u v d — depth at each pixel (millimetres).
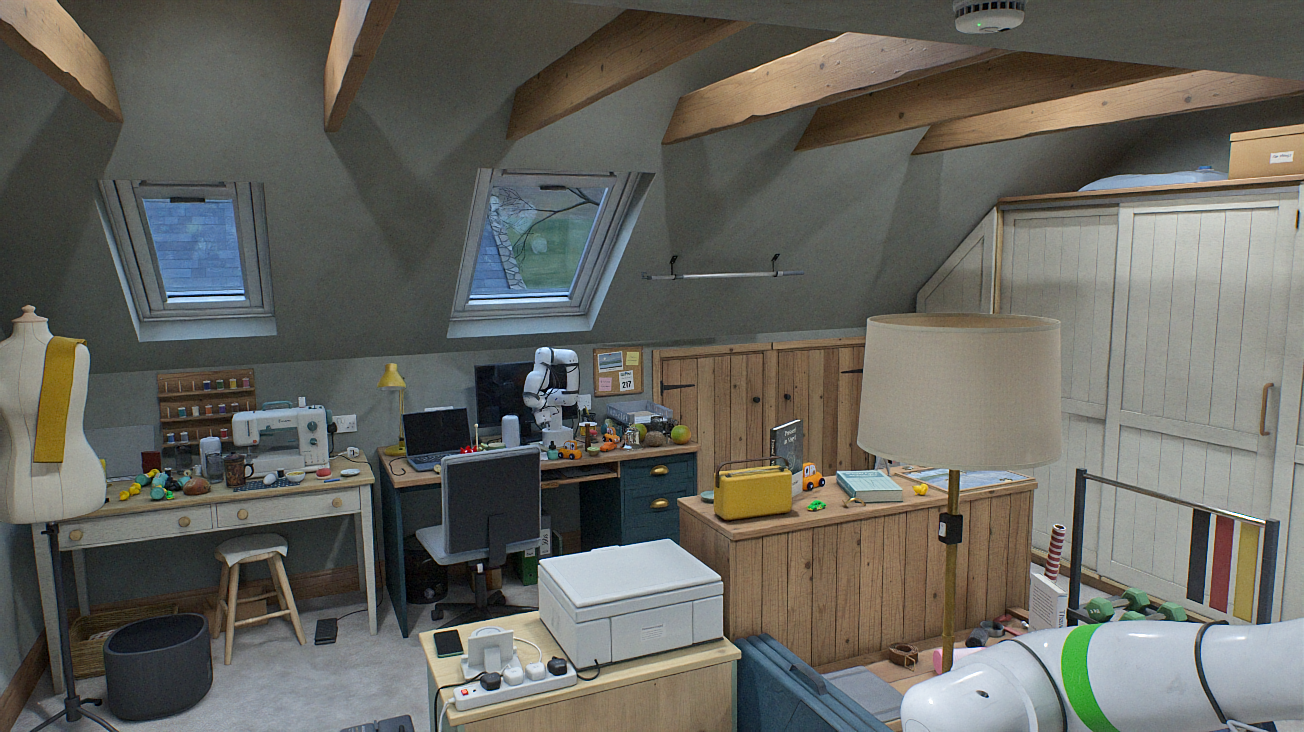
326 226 3395
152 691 3116
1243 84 2646
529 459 3569
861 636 2675
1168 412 3795
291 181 3153
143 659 3092
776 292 4778
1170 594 3838
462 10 2750
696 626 2345
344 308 3858
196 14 2522
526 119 2980
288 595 3716
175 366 3877
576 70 2464
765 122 3583
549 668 2156
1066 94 2477
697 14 1501
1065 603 2511
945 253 4928
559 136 3329
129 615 3739
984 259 4680
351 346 4115
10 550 3296
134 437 3832
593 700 2159
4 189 2848
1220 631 855
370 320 3984
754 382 5155
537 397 4013
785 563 2522
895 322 1795
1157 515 3878
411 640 3768
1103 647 934
